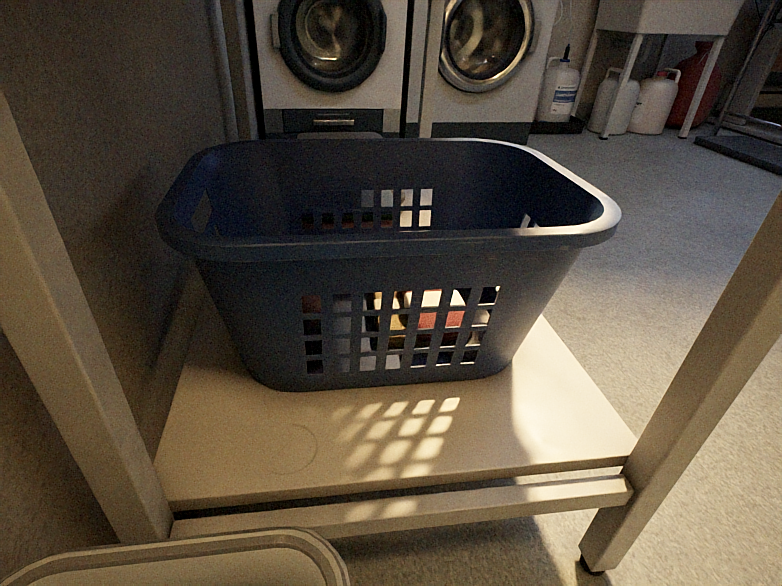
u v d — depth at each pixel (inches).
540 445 21.18
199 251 16.31
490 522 27.11
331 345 21.21
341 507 19.28
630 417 34.30
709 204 71.86
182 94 34.34
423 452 20.68
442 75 85.54
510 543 26.09
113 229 21.03
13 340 11.38
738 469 30.68
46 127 15.99
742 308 14.84
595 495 20.10
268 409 22.58
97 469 14.52
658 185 78.84
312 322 24.92
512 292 20.21
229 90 56.61
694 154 96.06
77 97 18.30
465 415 22.59
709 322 16.10
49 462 15.15
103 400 13.24
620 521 21.52
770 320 14.55
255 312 19.28
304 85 83.27
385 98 86.35
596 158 91.66
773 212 13.69
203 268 18.52
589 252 56.89
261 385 23.96
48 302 10.90
